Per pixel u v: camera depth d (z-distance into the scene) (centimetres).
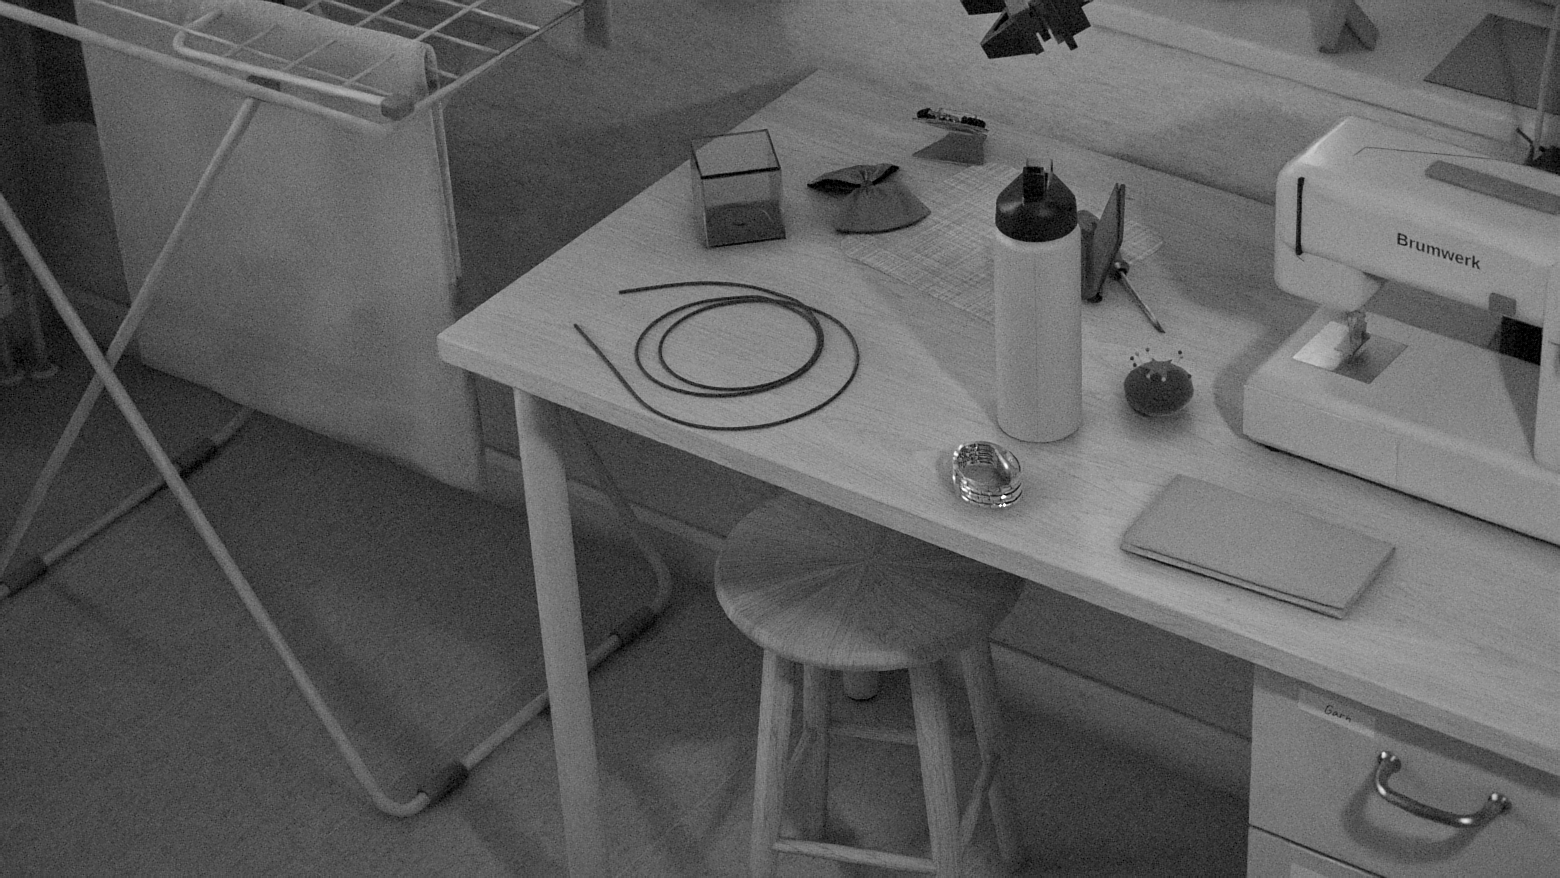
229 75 352.4
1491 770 276.7
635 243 337.3
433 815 385.7
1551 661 277.4
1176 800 381.3
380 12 343.2
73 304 468.1
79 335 372.3
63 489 441.4
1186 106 340.1
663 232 338.7
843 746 392.0
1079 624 384.9
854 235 336.1
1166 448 304.6
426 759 393.8
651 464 414.8
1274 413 299.7
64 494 440.5
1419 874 287.2
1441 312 320.2
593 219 399.6
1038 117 352.2
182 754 396.5
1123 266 326.1
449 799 387.8
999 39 297.1
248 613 417.9
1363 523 294.1
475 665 407.5
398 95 325.4
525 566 423.0
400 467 441.6
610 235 338.8
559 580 340.8
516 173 403.5
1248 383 300.2
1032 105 351.9
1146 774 385.2
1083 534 294.9
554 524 337.1
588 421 417.8
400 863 379.3
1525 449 288.1
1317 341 302.8
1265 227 334.0
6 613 420.2
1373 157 288.7
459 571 422.8
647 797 386.5
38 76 397.3
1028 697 393.5
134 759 396.1
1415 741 280.2
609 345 322.7
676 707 399.3
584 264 334.6
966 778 386.4
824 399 313.6
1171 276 327.6
